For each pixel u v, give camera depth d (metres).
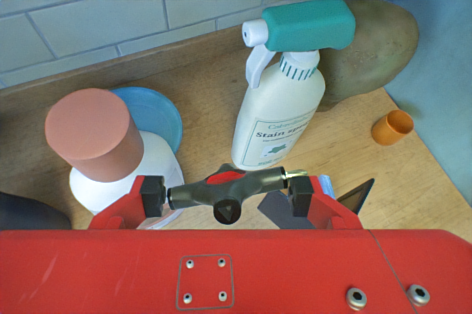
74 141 0.167
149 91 0.437
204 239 0.114
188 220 0.391
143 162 0.221
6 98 0.392
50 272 0.102
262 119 0.290
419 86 0.448
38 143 0.413
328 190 0.321
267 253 0.109
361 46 0.288
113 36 0.387
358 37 0.287
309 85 0.267
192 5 0.396
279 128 0.308
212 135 0.443
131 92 0.439
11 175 0.393
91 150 0.166
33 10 0.315
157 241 0.113
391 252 0.111
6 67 0.361
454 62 0.388
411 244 0.114
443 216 0.426
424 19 0.405
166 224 0.380
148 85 0.467
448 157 0.445
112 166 0.183
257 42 0.200
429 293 0.098
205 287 0.098
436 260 0.108
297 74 0.248
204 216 0.395
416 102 0.463
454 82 0.397
